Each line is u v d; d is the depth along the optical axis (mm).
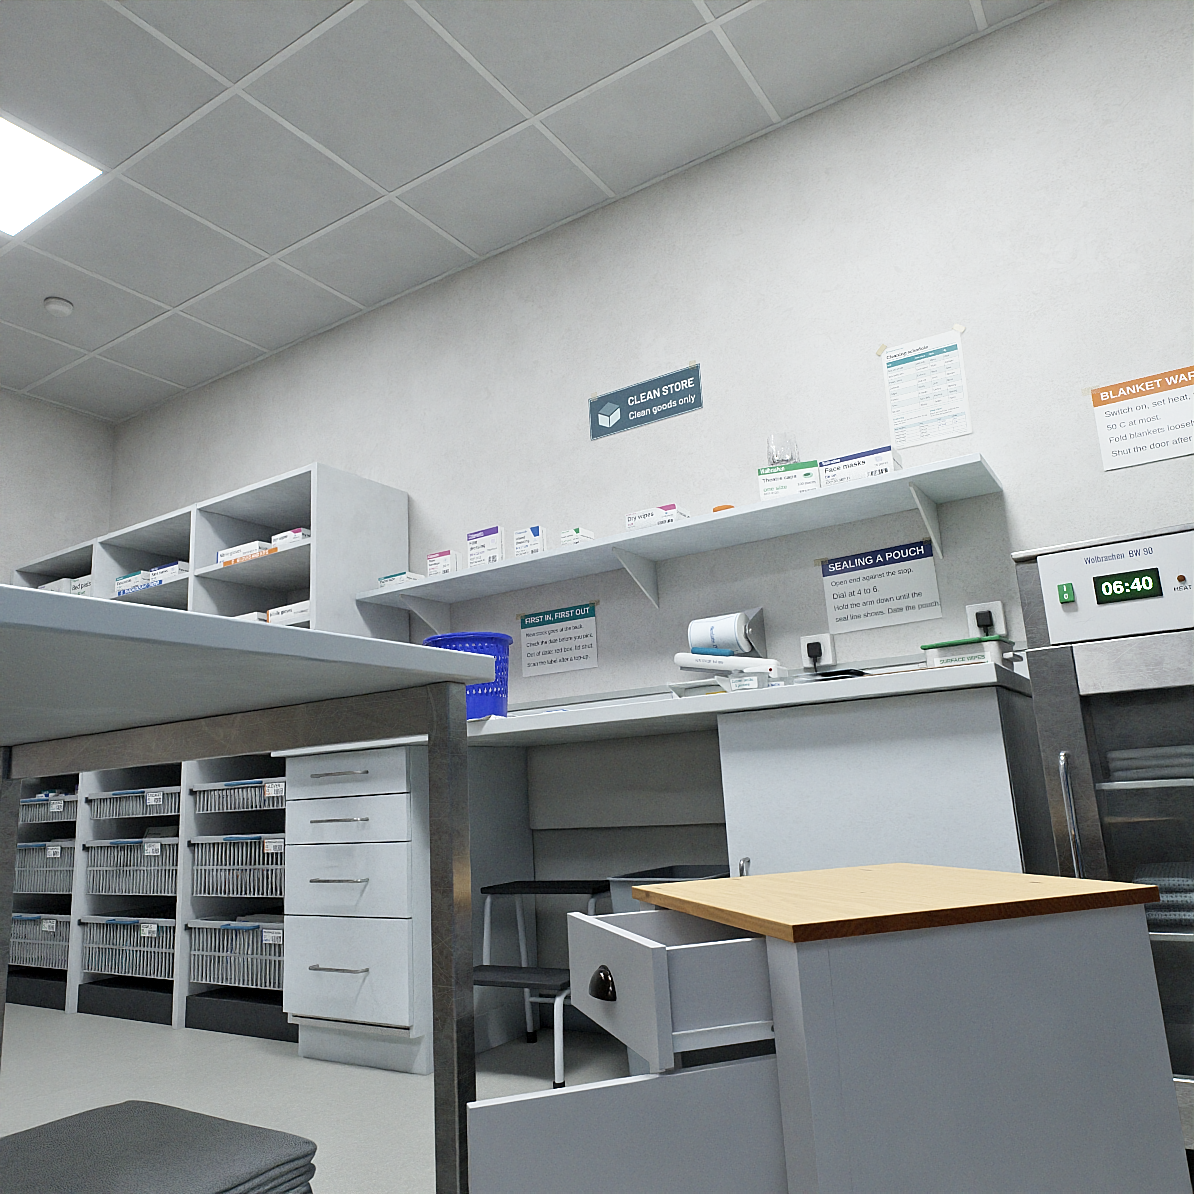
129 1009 3323
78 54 2463
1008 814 1720
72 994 3491
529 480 3216
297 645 817
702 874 2447
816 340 2704
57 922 3642
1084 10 2426
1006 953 899
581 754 2889
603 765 2840
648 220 3100
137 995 3310
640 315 3061
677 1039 861
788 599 2634
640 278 3083
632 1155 820
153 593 3690
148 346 4006
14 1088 2528
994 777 1742
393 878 2518
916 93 2647
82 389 4369
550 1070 2416
